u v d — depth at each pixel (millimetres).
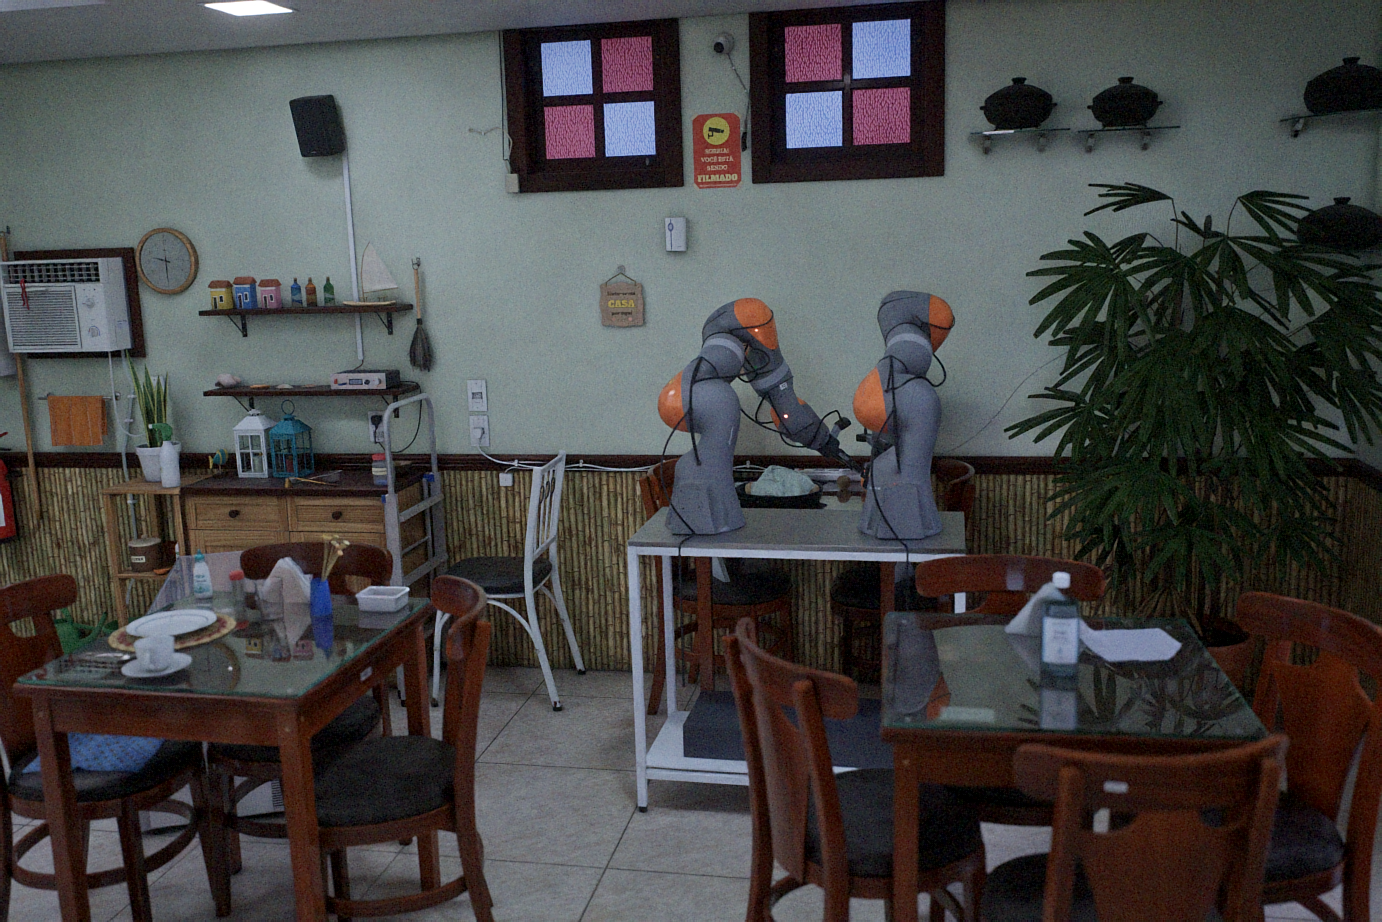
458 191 4563
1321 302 4050
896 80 4248
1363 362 3678
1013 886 2222
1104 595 3857
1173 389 3563
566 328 4577
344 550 3338
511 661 4870
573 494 4689
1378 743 2336
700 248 4423
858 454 4448
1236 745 2122
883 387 3384
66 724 2628
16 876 2866
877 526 3410
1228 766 1848
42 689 2590
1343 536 4167
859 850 2378
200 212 4783
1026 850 3319
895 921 2317
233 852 3312
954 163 4198
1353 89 3688
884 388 3381
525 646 4846
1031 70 4095
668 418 3533
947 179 4212
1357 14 3876
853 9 4191
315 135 4488
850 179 4263
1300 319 4073
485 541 4797
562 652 4819
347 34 4403
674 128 4347
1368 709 2367
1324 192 3988
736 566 4398
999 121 3961
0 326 4964
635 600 3486
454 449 4756
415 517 4688
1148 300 4155
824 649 4605
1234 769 1855
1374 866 3180
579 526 4708
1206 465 3460
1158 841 1885
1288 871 2296
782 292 4394
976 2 4090
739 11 4198
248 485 4599
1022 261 4213
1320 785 2511
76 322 4792
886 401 3367
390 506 4350
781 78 4319
